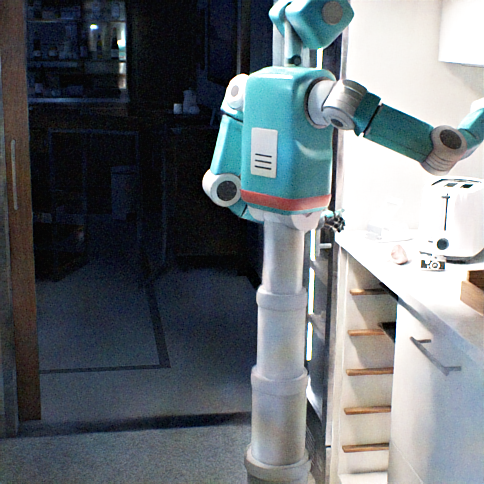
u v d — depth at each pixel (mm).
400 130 1696
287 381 1907
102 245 6143
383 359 2647
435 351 1829
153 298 4915
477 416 1626
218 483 2878
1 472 2922
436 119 2507
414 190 2547
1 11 2944
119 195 6900
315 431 2845
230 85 1929
